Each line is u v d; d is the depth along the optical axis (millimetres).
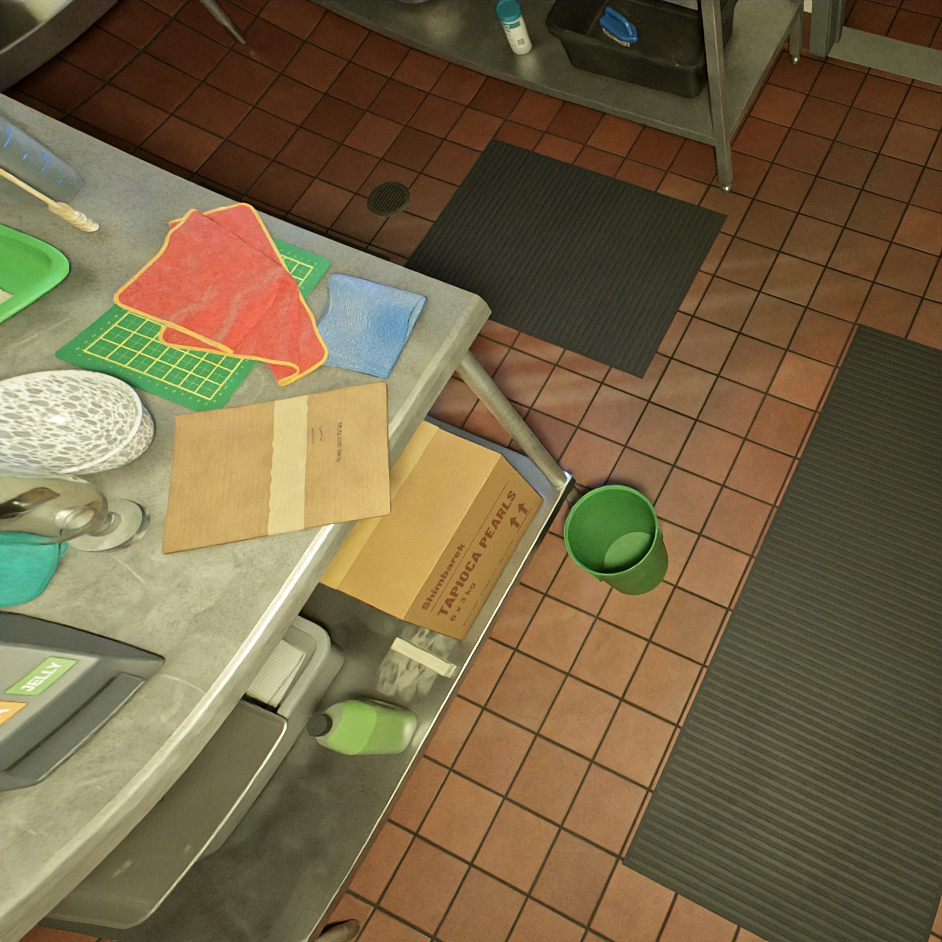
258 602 917
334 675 1556
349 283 1047
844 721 1676
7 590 932
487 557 1533
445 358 1040
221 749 1397
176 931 1425
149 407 1025
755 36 2194
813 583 1796
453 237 2244
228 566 937
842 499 1869
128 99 2458
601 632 1788
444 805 1669
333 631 1601
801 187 2240
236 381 1030
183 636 907
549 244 2214
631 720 1710
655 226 2214
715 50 1799
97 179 1158
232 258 1094
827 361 2022
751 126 2337
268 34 2558
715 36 1764
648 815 1632
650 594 1814
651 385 2028
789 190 2238
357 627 1601
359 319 1039
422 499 1405
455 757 1706
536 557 1867
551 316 2122
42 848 839
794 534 1844
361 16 2293
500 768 1690
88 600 931
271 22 2575
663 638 1773
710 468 1928
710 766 1660
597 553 1789
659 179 2283
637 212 2236
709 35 1769
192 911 1432
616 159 2322
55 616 926
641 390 2024
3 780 825
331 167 2372
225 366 1040
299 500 958
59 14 2231
